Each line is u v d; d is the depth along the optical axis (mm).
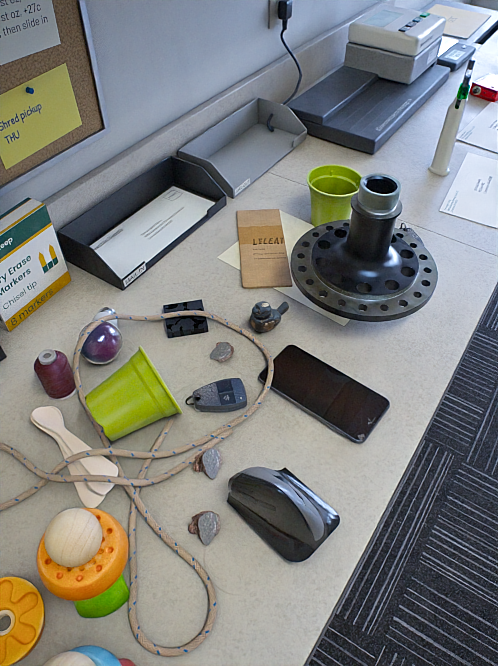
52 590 417
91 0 671
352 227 649
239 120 1047
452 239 850
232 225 871
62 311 734
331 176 853
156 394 554
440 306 743
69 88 690
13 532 521
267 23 1032
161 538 514
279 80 1131
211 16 883
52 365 593
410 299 657
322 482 561
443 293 761
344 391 632
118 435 567
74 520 407
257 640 456
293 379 645
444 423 1657
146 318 693
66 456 574
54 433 582
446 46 1374
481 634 1242
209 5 867
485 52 1467
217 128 994
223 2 893
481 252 826
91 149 788
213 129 985
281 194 934
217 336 703
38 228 679
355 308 646
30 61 624
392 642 1233
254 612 472
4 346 690
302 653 449
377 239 638
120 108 801
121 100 796
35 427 605
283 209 902
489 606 1286
